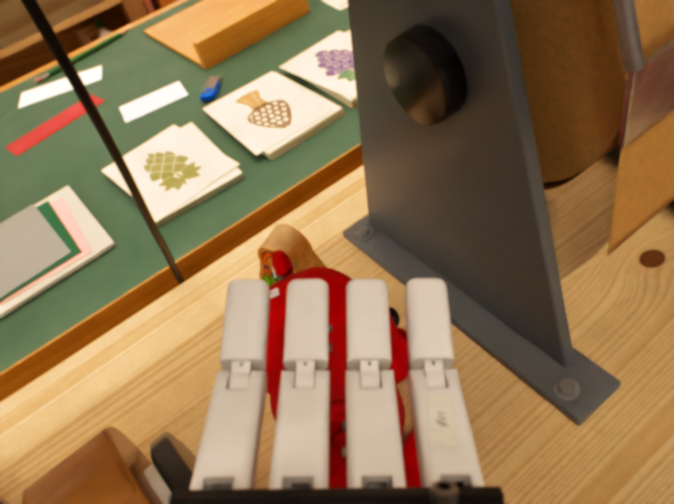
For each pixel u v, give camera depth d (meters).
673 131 0.331
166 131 0.731
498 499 0.128
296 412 0.167
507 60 0.280
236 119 0.712
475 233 0.395
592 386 0.387
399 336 0.416
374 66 0.378
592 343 0.418
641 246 0.467
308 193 0.630
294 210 0.588
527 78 0.326
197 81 0.824
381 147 0.435
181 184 0.646
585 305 0.441
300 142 0.666
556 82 0.311
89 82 0.896
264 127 0.686
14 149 0.800
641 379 0.392
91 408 0.473
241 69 0.821
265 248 0.411
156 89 0.834
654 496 0.342
